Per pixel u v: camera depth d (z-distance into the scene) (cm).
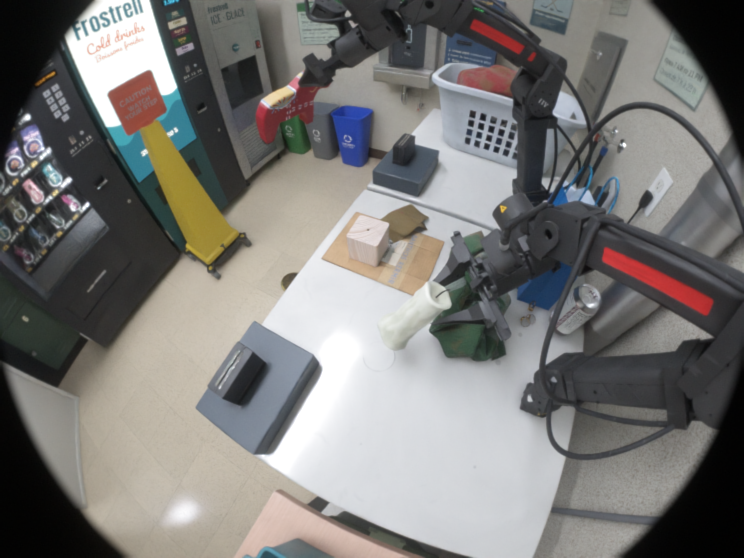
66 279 97.7
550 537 32.8
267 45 193.3
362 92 201.3
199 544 76.9
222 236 168.4
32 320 91.6
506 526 30.0
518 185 58.2
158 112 103.4
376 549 30.6
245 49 155.8
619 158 65.6
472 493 34.3
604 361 27.0
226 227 168.9
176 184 126.5
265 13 167.6
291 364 43.9
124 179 117.5
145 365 132.4
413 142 76.3
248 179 236.5
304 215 204.3
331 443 40.4
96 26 61.9
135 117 93.9
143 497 85.8
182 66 118.9
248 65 176.3
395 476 36.9
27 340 88.1
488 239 29.6
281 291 165.4
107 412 110.8
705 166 27.2
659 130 43.3
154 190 139.8
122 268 134.5
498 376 46.4
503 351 48.5
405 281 58.9
